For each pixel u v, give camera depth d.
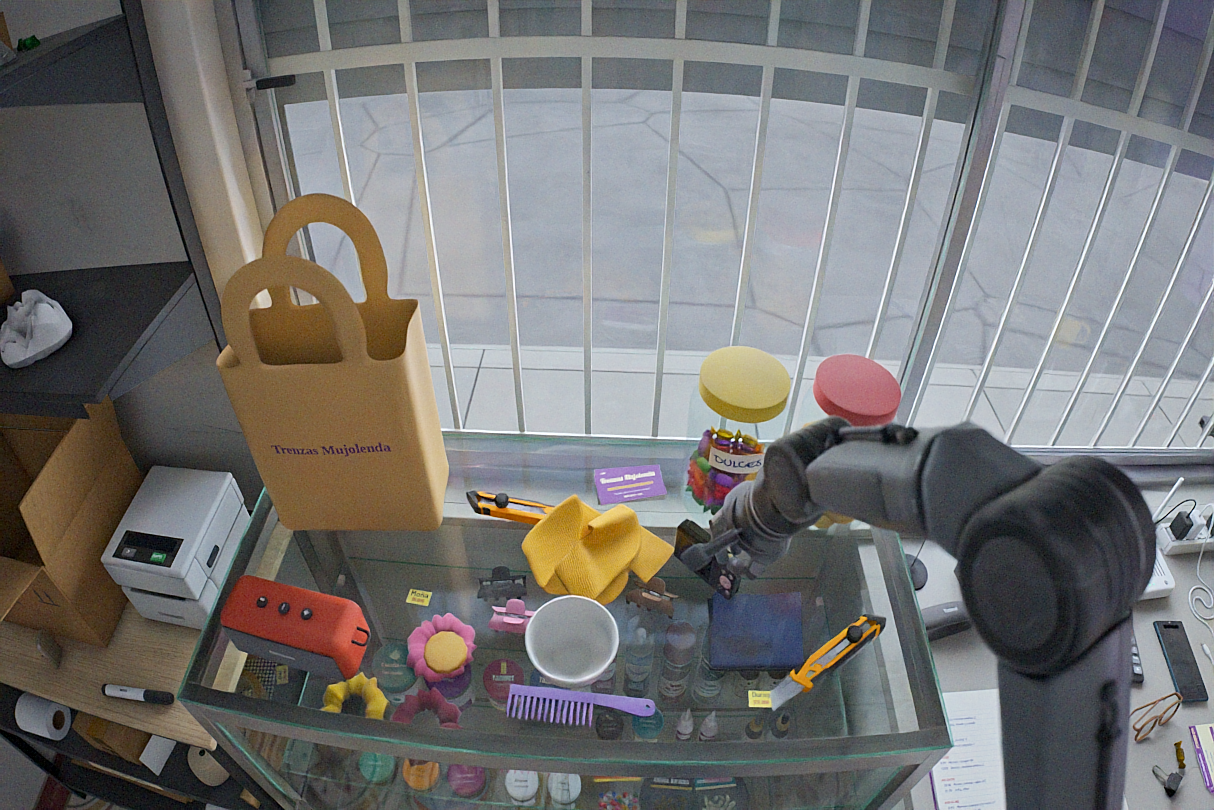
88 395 0.590
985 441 0.338
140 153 0.726
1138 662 0.838
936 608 0.912
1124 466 1.114
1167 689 0.807
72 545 0.795
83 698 0.787
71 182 0.746
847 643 0.702
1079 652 0.251
